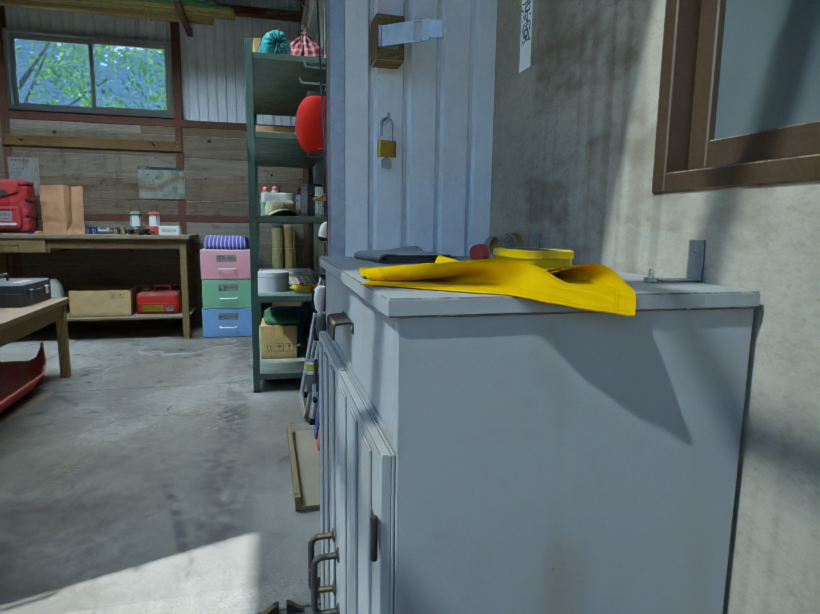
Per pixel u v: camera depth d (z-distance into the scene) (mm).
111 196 4588
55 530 1642
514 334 526
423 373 510
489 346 522
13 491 1874
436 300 497
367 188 1229
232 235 4863
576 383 550
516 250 790
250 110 2792
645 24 765
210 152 4724
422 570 538
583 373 551
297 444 2259
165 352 3892
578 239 940
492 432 535
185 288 4303
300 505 1766
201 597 1358
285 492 1893
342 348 871
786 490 571
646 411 575
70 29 4436
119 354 3814
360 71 1190
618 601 601
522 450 546
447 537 540
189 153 4685
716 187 647
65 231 4090
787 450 569
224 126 4720
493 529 551
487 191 1297
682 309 563
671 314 566
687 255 698
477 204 1296
